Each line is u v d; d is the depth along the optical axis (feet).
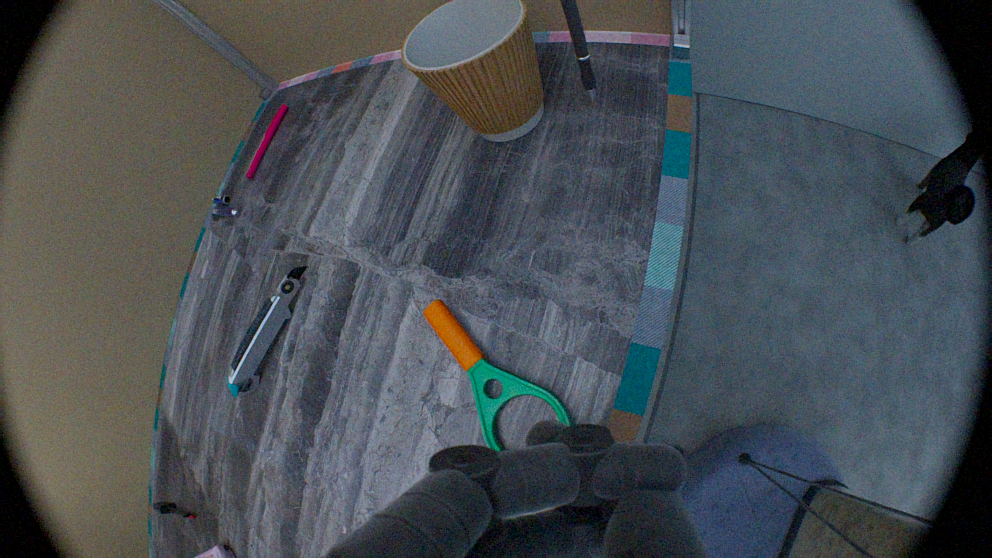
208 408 1.285
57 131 0.823
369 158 1.259
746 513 1.915
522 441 0.794
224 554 0.971
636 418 0.719
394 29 1.309
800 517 1.645
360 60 1.547
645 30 0.978
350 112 1.411
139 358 1.442
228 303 1.394
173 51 1.250
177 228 1.594
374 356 1.008
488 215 0.997
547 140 0.998
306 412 1.051
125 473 1.292
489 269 0.950
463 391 0.883
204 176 1.684
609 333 0.794
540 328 0.857
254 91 1.818
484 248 0.973
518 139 1.035
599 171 0.912
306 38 1.434
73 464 0.984
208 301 1.484
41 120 0.732
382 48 1.451
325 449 0.986
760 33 2.385
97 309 1.188
